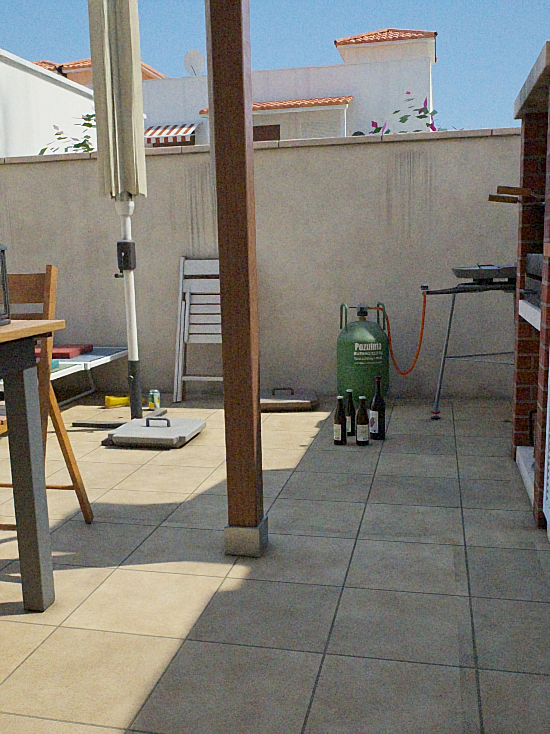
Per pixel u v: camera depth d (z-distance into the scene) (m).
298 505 2.550
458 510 2.462
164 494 2.701
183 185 4.436
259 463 2.137
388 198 4.180
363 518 2.411
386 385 4.097
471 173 4.057
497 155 4.011
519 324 2.903
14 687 1.505
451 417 3.815
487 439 3.361
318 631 1.701
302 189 4.280
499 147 4.002
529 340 2.905
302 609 1.808
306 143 4.205
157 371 4.685
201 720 1.385
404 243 4.204
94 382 4.799
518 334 2.911
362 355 3.998
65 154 4.544
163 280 4.570
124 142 3.450
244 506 2.116
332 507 2.522
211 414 4.025
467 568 2.015
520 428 2.972
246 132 1.940
